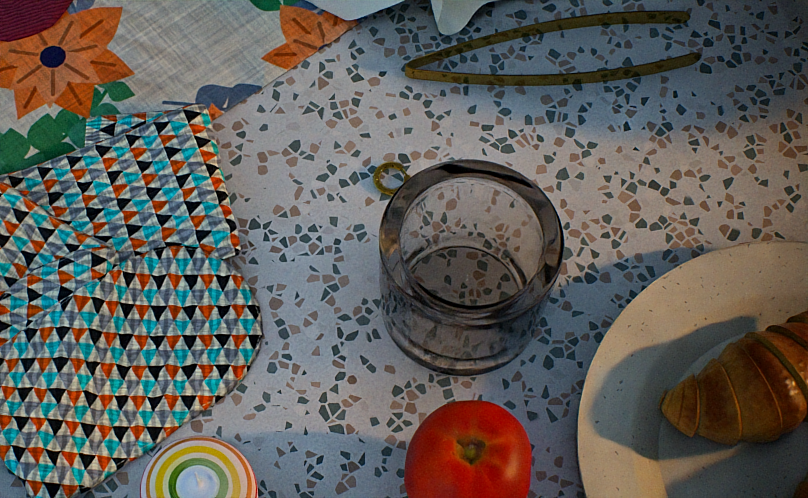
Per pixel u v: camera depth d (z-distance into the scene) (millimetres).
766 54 1114
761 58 1113
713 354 1028
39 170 1084
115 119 1097
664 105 1100
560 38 1121
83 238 1060
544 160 1086
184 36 1124
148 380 1030
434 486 951
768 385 974
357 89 1109
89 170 1080
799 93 1102
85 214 1069
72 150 1093
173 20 1129
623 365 1013
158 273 1053
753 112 1097
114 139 1087
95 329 1032
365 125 1098
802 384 976
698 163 1084
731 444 986
